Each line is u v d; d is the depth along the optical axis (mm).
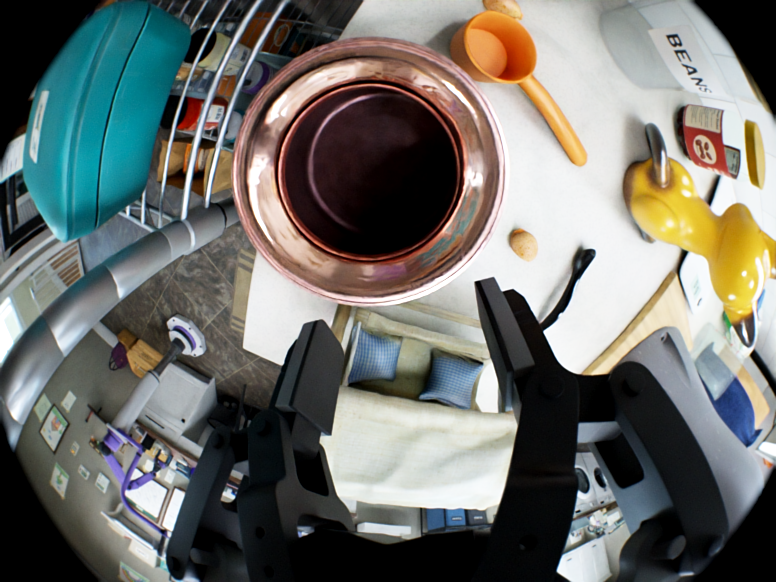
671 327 241
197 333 1456
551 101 127
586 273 226
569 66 126
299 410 64
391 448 138
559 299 232
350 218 206
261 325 267
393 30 126
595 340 274
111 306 77
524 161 177
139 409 889
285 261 110
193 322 1450
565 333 266
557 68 130
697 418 136
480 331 264
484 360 221
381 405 138
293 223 112
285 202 109
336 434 128
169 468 1203
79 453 563
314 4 373
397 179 188
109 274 74
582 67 123
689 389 170
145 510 746
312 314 257
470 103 76
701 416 132
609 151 161
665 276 221
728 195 123
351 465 130
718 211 142
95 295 64
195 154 114
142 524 625
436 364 226
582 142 161
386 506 1922
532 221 203
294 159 160
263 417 60
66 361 950
